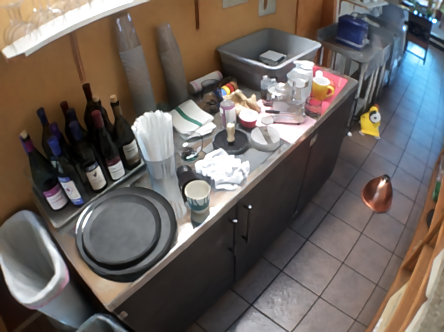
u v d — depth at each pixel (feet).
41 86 3.024
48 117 3.334
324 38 7.927
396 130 9.199
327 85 4.516
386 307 4.583
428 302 2.176
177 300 3.771
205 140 4.151
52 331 4.868
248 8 5.095
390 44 8.112
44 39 2.005
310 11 7.411
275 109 4.270
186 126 4.245
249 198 3.840
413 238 5.690
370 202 6.985
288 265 6.095
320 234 6.579
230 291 5.747
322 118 4.524
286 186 4.787
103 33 3.324
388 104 10.350
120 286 2.705
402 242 6.210
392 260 5.915
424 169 7.867
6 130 2.865
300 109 4.163
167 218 3.226
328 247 6.330
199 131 4.175
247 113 4.312
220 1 4.499
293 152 4.261
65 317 3.208
